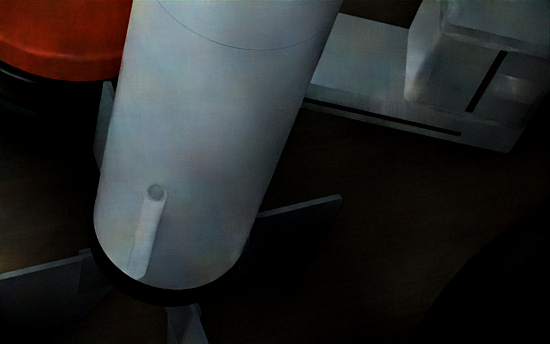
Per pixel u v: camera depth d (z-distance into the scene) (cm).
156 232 30.6
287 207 36.7
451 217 42.6
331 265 40.7
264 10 23.8
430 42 40.3
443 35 39.5
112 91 37.5
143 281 33.3
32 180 40.0
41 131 39.9
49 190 39.9
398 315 40.2
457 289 27.0
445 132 43.8
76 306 37.0
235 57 25.0
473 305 27.0
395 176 42.9
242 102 26.4
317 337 39.2
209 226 30.8
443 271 41.4
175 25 24.9
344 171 42.6
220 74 25.5
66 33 38.3
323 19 25.0
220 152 27.9
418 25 42.7
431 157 43.6
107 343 37.7
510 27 40.2
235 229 31.7
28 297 35.3
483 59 40.3
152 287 33.4
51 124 39.7
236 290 39.5
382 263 41.1
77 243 39.2
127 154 29.5
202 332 34.2
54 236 39.1
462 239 42.2
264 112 27.0
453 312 26.7
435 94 42.1
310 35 25.2
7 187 39.7
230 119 26.9
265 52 25.0
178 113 27.0
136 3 26.3
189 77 25.9
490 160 44.1
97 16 38.8
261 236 37.5
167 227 30.8
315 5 24.2
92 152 41.0
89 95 39.0
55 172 40.3
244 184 29.6
